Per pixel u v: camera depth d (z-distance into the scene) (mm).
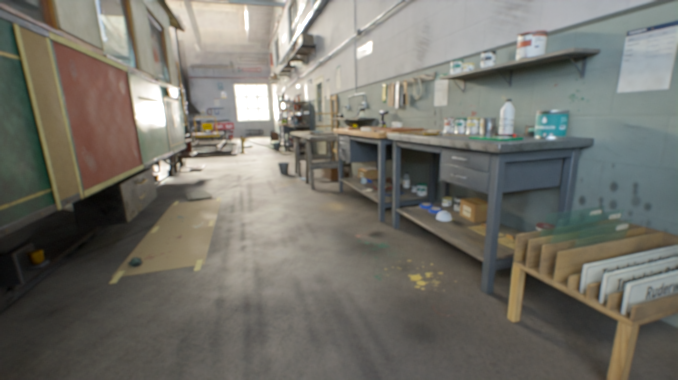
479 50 2543
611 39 1647
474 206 2416
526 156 1695
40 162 1473
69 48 1828
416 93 3506
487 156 1712
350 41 5348
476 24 2549
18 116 1357
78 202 2404
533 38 1911
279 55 15038
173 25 5507
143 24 3392
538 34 1899
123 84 2632
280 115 16418
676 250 1365
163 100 3958
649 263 1219
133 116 2802
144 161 2988
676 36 1401
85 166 1882
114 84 2441
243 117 18653
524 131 2207
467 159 1843
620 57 1615
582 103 1815
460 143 1853
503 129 2184
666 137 1469
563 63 1900
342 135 4048
